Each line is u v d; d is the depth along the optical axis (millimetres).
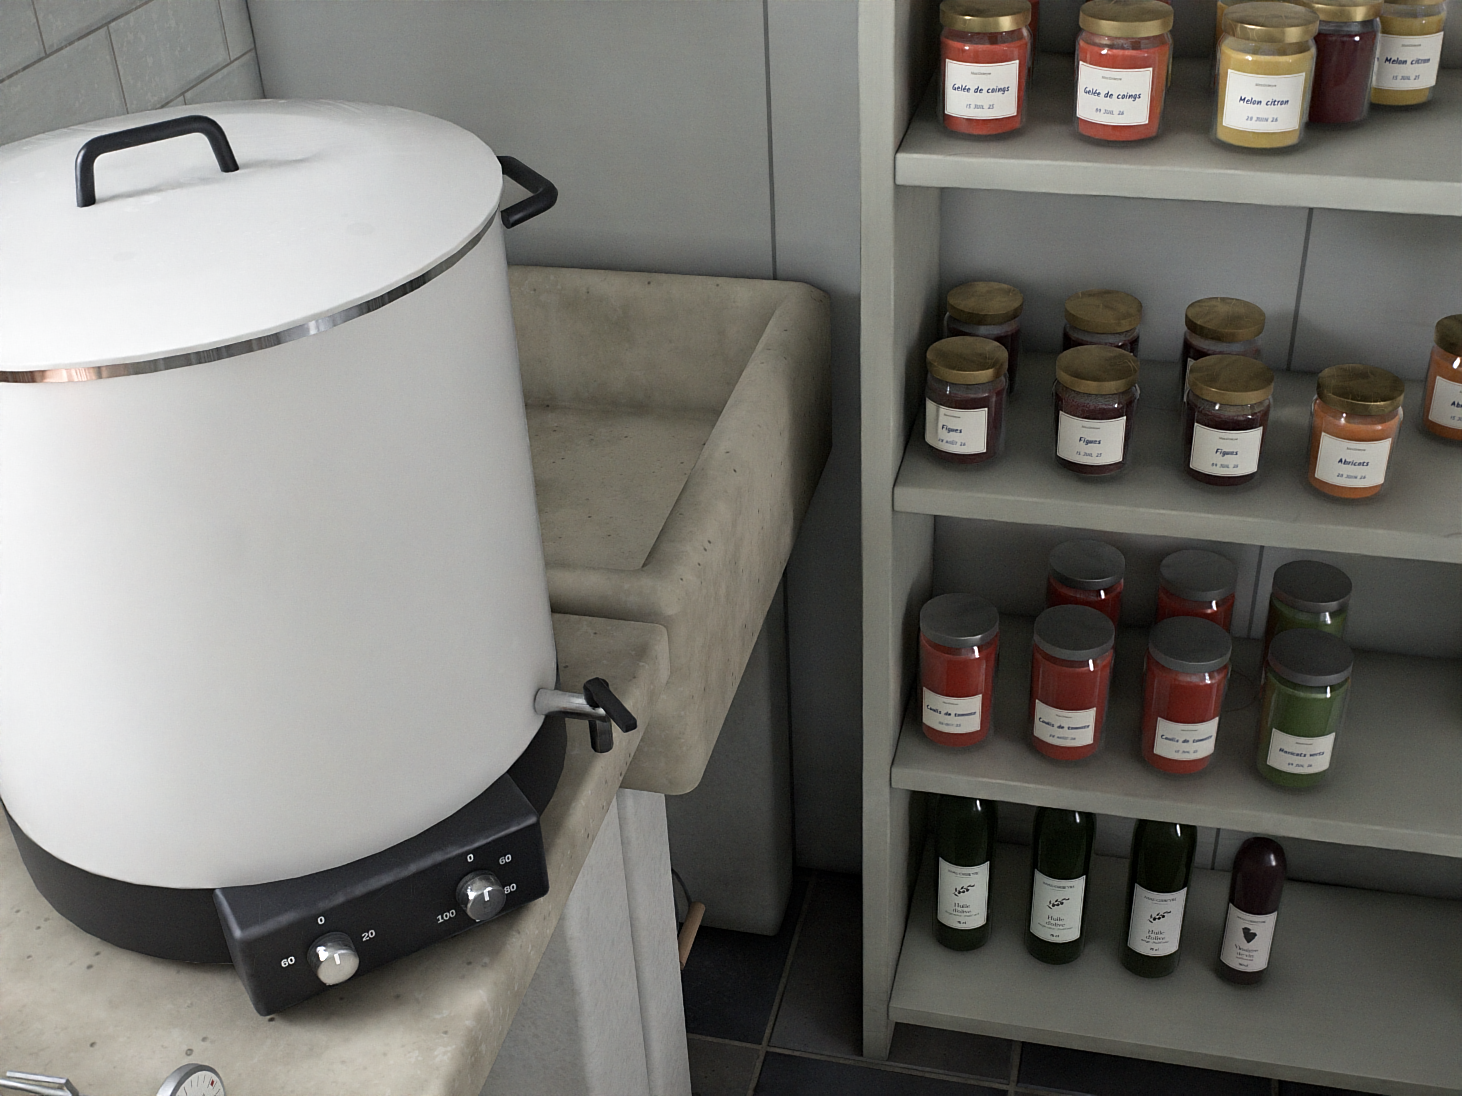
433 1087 905
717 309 1759
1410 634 1855
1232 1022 1895
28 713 890
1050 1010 1924
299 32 1786
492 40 1738
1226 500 1514
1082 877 1903
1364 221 1619
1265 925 1872
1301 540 1486
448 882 962
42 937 1011
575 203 1818
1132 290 1717
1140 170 1341
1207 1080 1952
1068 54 1591
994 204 1703
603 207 1813
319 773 908
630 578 1309
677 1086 1694
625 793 1422
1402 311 1658
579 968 1306
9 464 789
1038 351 1780
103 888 952
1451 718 1767
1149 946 1922
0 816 1106
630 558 1606
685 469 1741
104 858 937
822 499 1948
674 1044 1664
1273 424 1625
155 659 848
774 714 1996
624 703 1180
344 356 806
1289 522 1480
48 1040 942
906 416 1606
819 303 1733
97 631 839
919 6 1442
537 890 1002
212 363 771
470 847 959
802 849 2260
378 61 1782
